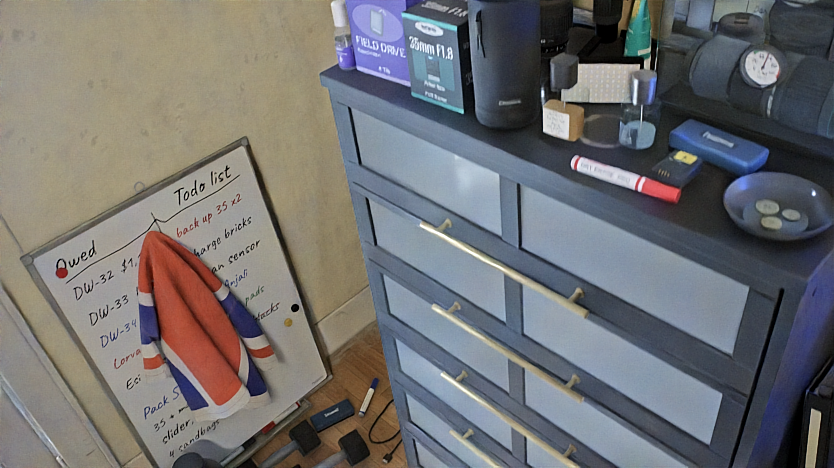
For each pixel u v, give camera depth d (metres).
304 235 2.115
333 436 2.154
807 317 0.844
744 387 0.896
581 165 0.918
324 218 2.145
